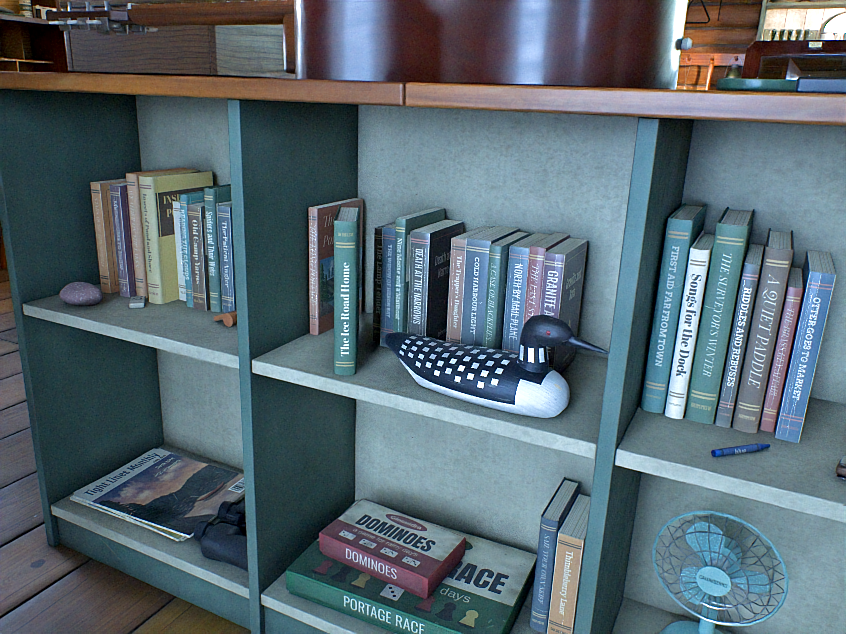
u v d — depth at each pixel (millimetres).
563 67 670
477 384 829
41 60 3682
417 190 1094
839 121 569
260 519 1052
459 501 1209
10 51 3535
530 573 1087
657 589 1079
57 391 1267
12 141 1116
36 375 1224
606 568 855
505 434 813
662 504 1041
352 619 1039
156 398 1487
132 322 1102
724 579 896
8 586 1214
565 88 661
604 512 776
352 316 903
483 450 1160
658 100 626
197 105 1251
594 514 782
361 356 994
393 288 1003
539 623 1025
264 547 1074
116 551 1248
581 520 1000
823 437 798
